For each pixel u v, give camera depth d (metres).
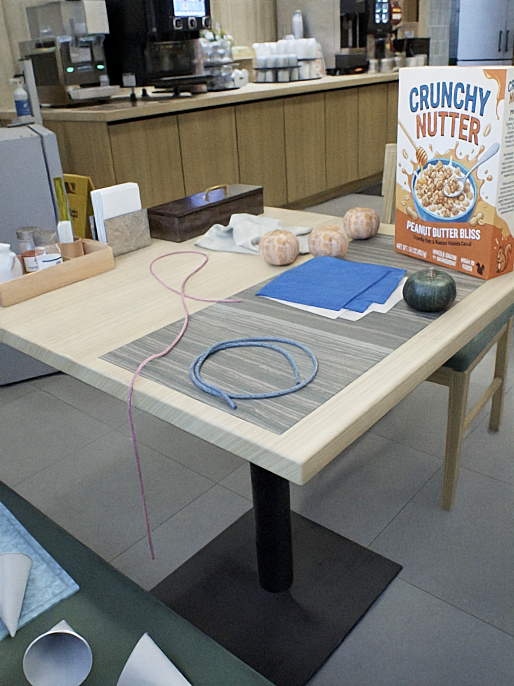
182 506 1.598
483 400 1.621
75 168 3.236
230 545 1.442
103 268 1.085
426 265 1.022
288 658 1.160
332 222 1.302
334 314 0.853
